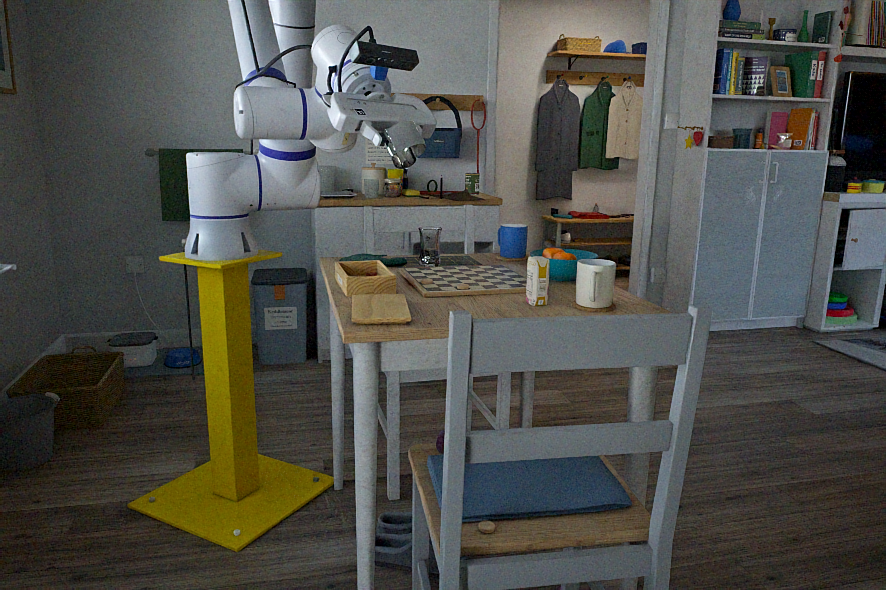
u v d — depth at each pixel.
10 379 2.746
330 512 2.014
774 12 3.861
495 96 3.615
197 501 2.034
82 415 2.530
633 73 5.446
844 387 3.097
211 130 3.350
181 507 1.999
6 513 1.971
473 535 1.126
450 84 3.563
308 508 2.033
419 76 3.518
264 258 1.915
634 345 0.985
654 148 3.889
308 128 1.319
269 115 1.277
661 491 1.093
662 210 4.007
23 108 2.990
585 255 1.802
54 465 2.263
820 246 3.925
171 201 3.290
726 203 3.751
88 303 3.402
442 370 2.039
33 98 3.117
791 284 3.971
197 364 3.259
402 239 3.264
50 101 3.161
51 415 2.278
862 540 1.901
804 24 3.770
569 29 5.249
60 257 3.324
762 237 3.853
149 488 2.130
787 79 3.798
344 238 3.200
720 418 2.735
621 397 2.945
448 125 3.609
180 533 1.893
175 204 3.299
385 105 1.202
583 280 1.430
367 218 2.297
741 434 2.588
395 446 2.049
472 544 1.101
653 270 4.051
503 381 2.094
